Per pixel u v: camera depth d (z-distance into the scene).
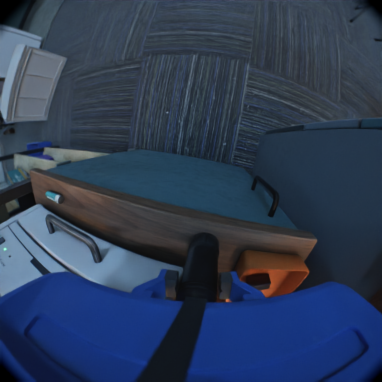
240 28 0.439
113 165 0.329
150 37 0.515
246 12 0.380
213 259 0.120
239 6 0.366
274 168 0.446
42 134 0.834
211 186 0.296
